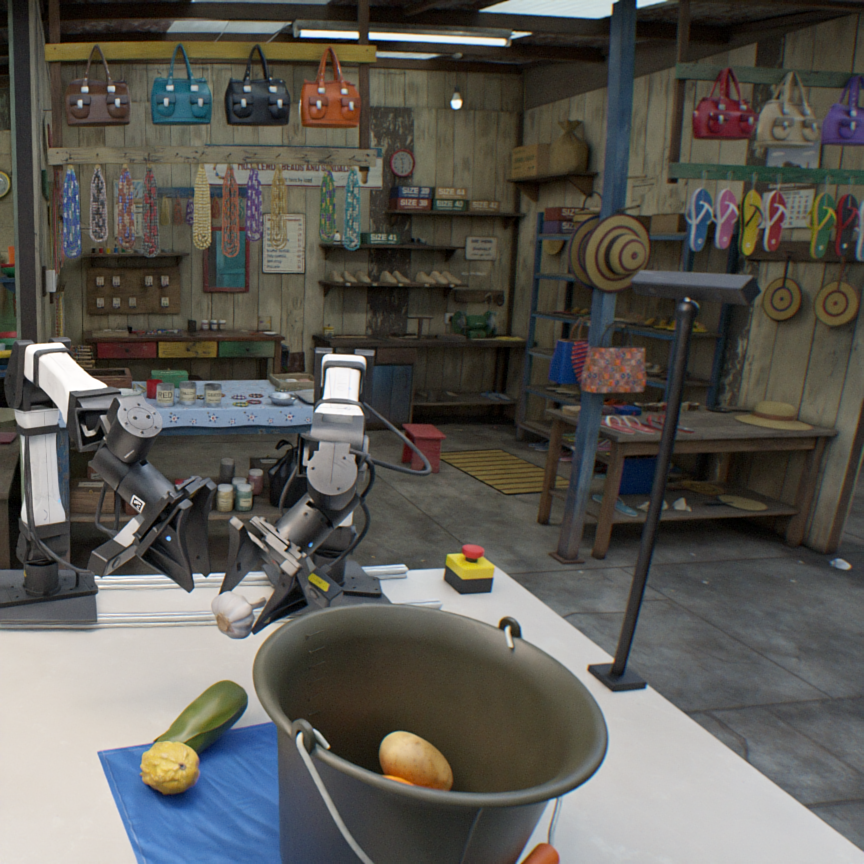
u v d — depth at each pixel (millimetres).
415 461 4331
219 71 5324
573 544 2929
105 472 909
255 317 5679
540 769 575
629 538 3133
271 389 3241
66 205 2711
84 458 3949
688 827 642
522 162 4829
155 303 5695
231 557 863
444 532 3397
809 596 2429
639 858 615
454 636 704
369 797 518
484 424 5437
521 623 1093
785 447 2769
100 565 899
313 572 881
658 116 3711
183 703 971
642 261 2540
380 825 518
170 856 696
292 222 5481
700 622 2343
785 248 2930
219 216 5530
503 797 453
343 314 5615
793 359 2925
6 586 1284
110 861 695
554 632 1054
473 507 3696
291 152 2626
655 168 3771
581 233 2731
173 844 713
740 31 3088
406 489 4051
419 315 5568
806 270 2841
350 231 2634
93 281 5693
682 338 798
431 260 5465
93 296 5718
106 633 1176
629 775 729
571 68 4491
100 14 3456
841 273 2632
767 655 2090
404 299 5550
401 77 5212
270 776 807
